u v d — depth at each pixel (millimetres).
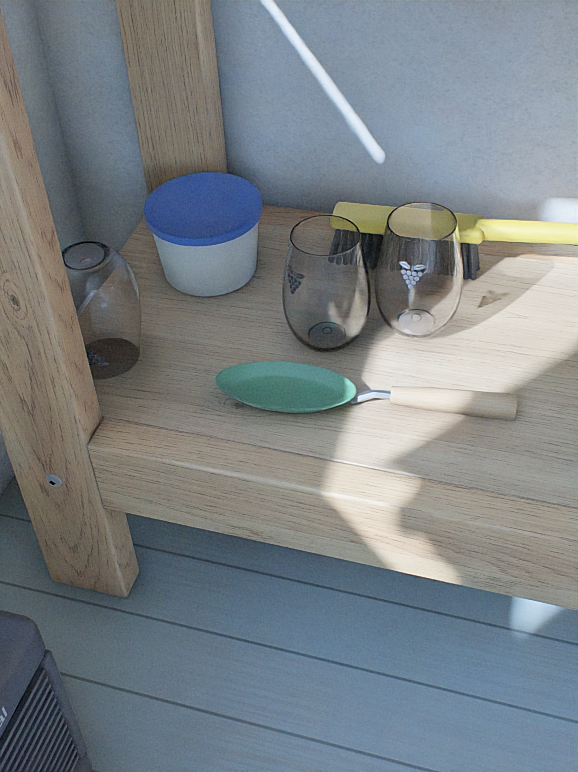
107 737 954
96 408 907
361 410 914
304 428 901
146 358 978
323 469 865
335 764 925
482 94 1004
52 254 780
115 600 1064
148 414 922
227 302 1035
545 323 989
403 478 853
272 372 942
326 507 858
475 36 967
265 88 1071
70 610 1058
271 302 1031
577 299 1013
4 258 766
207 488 889
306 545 904
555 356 954
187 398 935
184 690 985
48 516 997
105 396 942
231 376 934
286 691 980
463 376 940
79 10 1073
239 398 906
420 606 1042
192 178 1058
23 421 901
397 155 1079
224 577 1079
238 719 961
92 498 953
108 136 1174
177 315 1023
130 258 1097
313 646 1014
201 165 1103
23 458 941
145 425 913
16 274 774
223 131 1106
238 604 1054
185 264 1011
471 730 943
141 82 1054
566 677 977
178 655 1013
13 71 685
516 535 811
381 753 930
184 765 931
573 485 840
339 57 1022
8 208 729
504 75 985
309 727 952
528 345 967
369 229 1026
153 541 1118
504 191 1071
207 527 930
